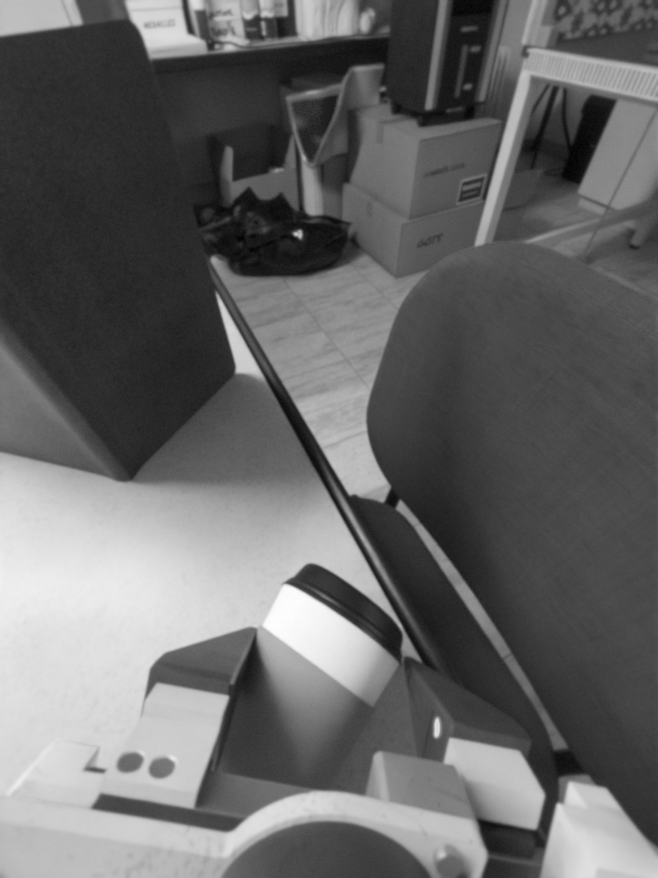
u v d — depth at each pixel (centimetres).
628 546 23.6
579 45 105.8
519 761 11.7
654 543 22.3
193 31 163.8
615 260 191.9
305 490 27.1
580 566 26.9
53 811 8.6
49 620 22.1
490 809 10.7
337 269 192.4
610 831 10.0
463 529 37.6
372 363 147.9
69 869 8.3
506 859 10.6
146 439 28.0
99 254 20.3
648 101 90.6
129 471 27.4
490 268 26.9
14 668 20.6
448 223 176.5
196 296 27.3
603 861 9.2
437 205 169.4
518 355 27.1
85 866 8.3
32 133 16.2
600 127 229.8
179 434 30.5
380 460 46.6
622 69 89.6
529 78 111.9
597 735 28.4
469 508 35.9
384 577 23.3
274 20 158.7
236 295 179.4
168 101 184.6
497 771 11.1
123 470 26.8
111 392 24.0
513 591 33.6
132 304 23.1
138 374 25.3
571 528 26.9
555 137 282.4
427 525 43.2
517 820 10.7
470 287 28.5
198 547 24.6
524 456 28.9
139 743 10.2
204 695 11.7
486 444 31.8
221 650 14.2
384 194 175.2
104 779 9.2
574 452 25.4
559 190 247.8
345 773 17.7
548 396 26.1
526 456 28.7
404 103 155.3
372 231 188.2
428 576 49.8
